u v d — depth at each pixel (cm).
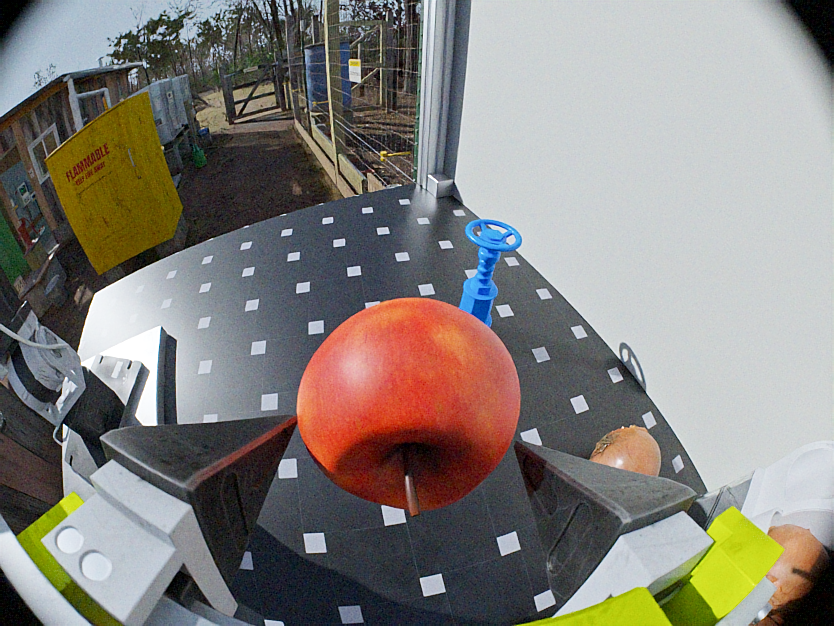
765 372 12.7
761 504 6.7
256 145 352.3
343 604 16.3
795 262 8.0
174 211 177.8
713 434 19.3
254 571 17.2
